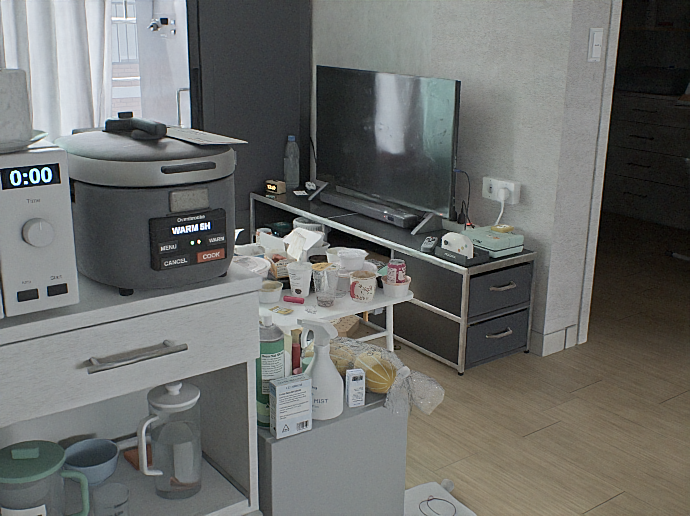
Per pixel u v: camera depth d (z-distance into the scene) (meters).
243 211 4.181
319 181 4.352
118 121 1.475
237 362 1.498
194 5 3.763
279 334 1.608
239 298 1.467
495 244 3.082
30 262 1.228
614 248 4.800
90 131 1.527
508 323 3.201
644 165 5.352
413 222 3.506
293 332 3.246
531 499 2.324
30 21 3.920
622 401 2.916
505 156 3.274
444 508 2.178
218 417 1.679
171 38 3.909
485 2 3.225
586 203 3.227
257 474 1.617
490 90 3.280
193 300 1.408
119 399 1.760
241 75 3.989
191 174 1.318
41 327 1.259
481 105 3.332
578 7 2.924
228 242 1.415
